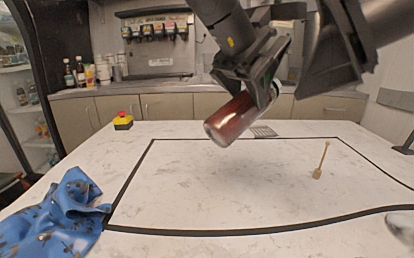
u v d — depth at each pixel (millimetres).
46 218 241
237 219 298
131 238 258
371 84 831
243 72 213
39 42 789
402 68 639
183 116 935
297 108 891
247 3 1166
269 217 297
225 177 414
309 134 643
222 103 896
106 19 1276
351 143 557
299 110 896
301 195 342
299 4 181
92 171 433
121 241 251
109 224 281
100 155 514
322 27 131
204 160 488
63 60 1026
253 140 603
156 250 241
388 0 106
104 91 881
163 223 291
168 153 527
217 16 177
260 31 216
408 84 619
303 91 184
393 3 104
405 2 102
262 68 203
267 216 299
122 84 989
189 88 866
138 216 304
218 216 306
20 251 164
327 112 892
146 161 485
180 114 930
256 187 377
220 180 404
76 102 911
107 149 552
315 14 944
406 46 623
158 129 713
